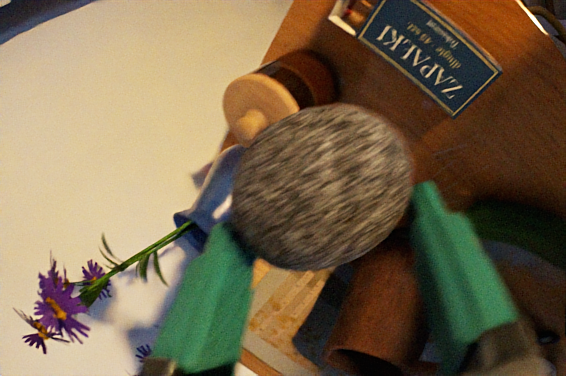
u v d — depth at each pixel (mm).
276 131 92
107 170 429
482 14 169
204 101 577
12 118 378
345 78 279
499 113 209
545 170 206
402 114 269
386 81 257
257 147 95
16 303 277
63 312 145
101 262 366
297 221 89
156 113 517
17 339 256
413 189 105
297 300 407
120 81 513
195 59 624
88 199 395
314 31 263
